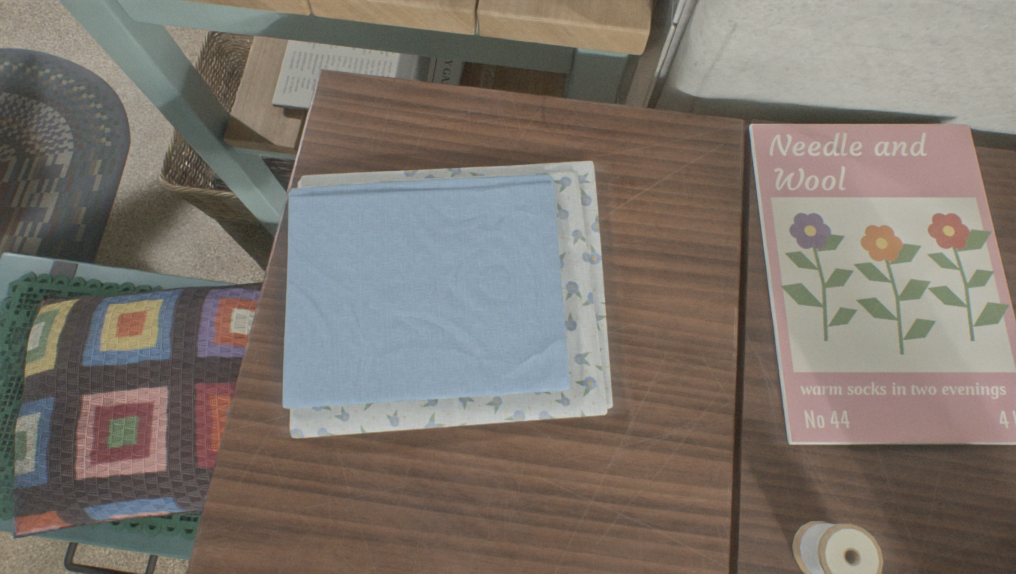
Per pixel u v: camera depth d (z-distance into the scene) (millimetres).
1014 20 373
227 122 786
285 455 392
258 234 1258
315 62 787
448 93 467
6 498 786
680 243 432
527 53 554
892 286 419
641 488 386
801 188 439
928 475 388
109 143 1312
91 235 1254
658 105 531
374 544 377
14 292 861
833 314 413
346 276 408
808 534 365
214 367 762
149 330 764
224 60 1253
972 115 457
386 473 389
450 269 409
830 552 342
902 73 427
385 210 421
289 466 391
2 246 1245
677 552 375
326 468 390
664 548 376
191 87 699
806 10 388
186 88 690
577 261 418
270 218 989
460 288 404
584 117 460
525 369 390
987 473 388
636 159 450
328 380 390
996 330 410
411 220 419
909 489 386
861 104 463
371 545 377
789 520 380
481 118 460
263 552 376
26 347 839
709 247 431
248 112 782
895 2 373
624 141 455
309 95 773
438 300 403
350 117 461
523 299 402
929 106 455
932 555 375
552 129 458
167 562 1085
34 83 1354
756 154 447
